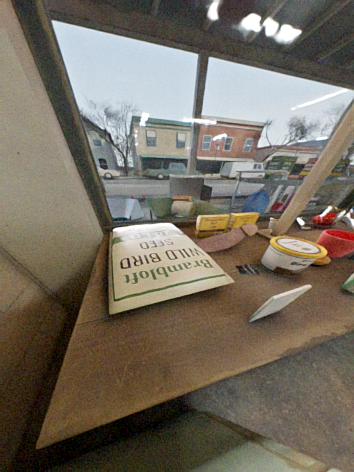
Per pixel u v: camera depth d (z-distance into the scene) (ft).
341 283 1.189
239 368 0.661
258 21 5.282
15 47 0.777
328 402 1.658
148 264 0.993
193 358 0.693
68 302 2.408
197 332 0.806
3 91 0.841
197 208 4.961
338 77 7.386
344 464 1.305
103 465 0.834
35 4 0.837
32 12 0.851
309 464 0.356
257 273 1.288
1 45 0.745
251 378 1.840
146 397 0.571
